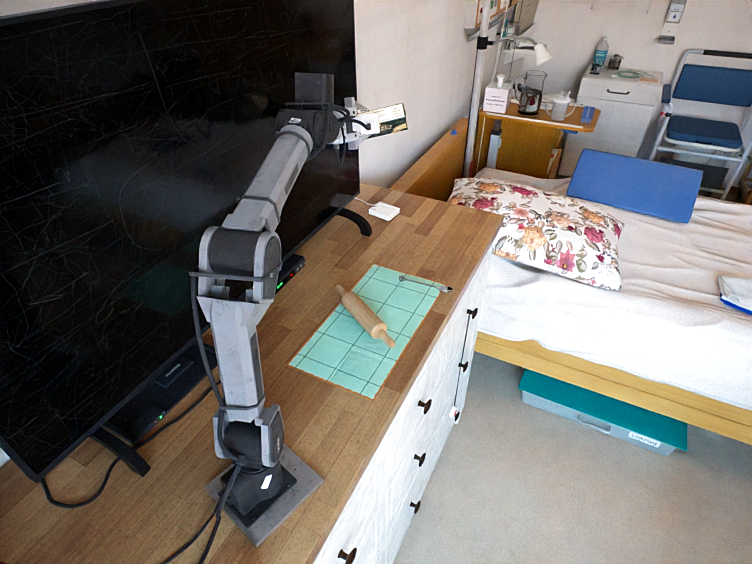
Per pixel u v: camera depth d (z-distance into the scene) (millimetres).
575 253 1581
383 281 1181
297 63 973
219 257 558
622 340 1558
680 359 1504
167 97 717
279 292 1153
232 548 691
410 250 1288
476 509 1716
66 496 755
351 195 1363
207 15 740
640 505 1721
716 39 3100
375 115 865
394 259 1256
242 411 625
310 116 719
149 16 654
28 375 644
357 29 1416
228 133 853
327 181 1218
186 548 689
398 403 901
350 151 1283
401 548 1614
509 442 1929
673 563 1568
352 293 1081
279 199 623
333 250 1292
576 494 1756
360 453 809
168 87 714
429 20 1871
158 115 712
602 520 1680
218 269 569
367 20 1453
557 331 1650
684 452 1886
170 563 676
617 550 1602
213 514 709
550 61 3617
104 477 780
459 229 1369
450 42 2150
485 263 1418
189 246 846
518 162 2815
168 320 851
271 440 645
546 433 1960
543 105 2517
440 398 1379
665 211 1959
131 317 774
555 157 2972
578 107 2490
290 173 653
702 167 3076
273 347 1008
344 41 1106
